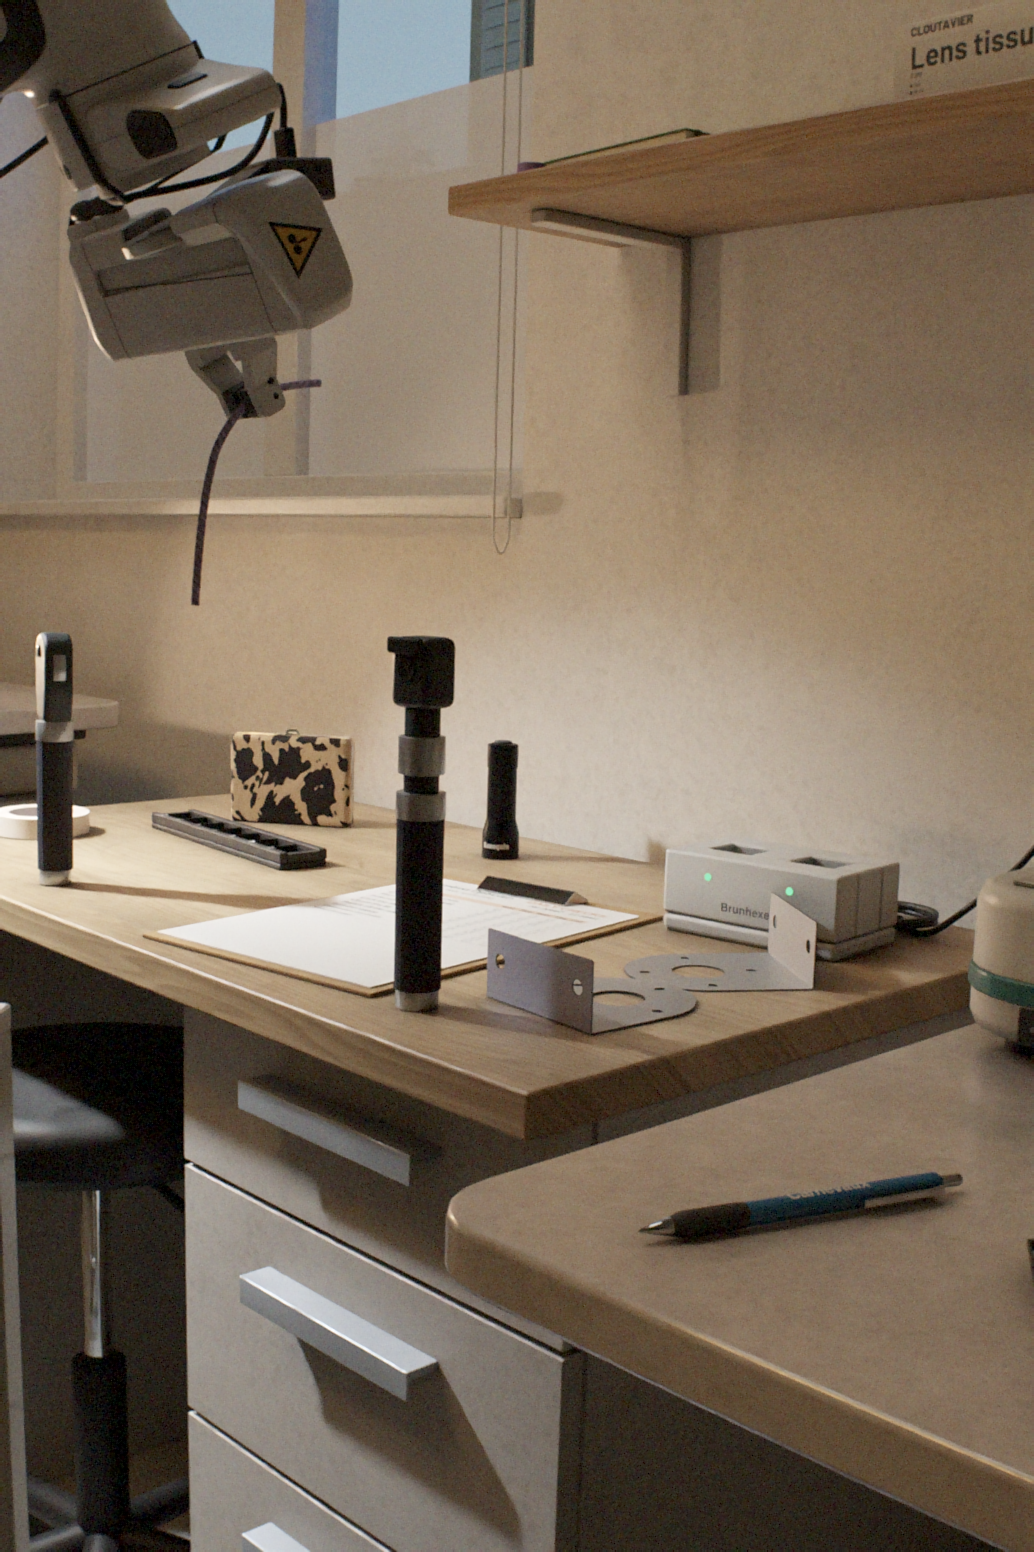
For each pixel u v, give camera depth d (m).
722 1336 0.528
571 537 1.629
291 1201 1.142
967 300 1.293
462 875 1.476
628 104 1.539
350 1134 1.045
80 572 2.334
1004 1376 0.501
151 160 0.817
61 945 1.265
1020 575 1.276
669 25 1.496
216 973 1.120
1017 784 1.289
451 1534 1.037
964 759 1.323
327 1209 1.111
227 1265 1.208
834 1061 1.094
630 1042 0.989
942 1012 1.157
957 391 1.306
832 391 1.394
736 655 1.488
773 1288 0.564
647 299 1.538
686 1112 0.997
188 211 0.833
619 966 1.169
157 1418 1.887
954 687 1.326
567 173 1.313
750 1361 0.514
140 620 2.222
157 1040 1.576
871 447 1.369
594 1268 0.578
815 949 1.111
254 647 2.031
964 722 1.321
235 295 0.858
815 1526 1.145
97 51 0.810
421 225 1.999
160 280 0.899
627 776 1.593
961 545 1.313
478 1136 0.994
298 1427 1.155
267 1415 1.183
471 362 1.948
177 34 0.833
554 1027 1.016
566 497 1.631
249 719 2.048
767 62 1.418
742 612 1.480
